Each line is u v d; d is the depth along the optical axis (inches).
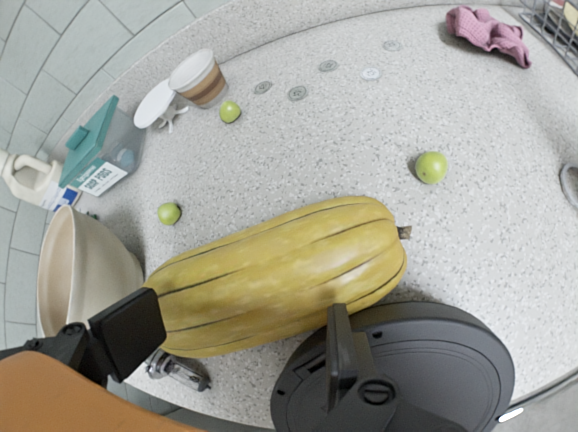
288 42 11.33
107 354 2.37
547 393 3.46
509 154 5.69
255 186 8.72
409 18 9.11
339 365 1.98
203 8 9.39
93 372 2.06
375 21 9.77
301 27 11.08
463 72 7.15
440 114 7.04
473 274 5.26
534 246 4.64
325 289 4.19
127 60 11.12
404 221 6.49
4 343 8.40
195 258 5.03
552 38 5.39
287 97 9.71
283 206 8.04
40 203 13.08
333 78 9.21
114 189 12.98
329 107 8.75
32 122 12.00
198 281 4.62
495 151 5.93
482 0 7.53
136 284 8.68
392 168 7.12
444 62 7.60
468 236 5.64
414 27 8.78
